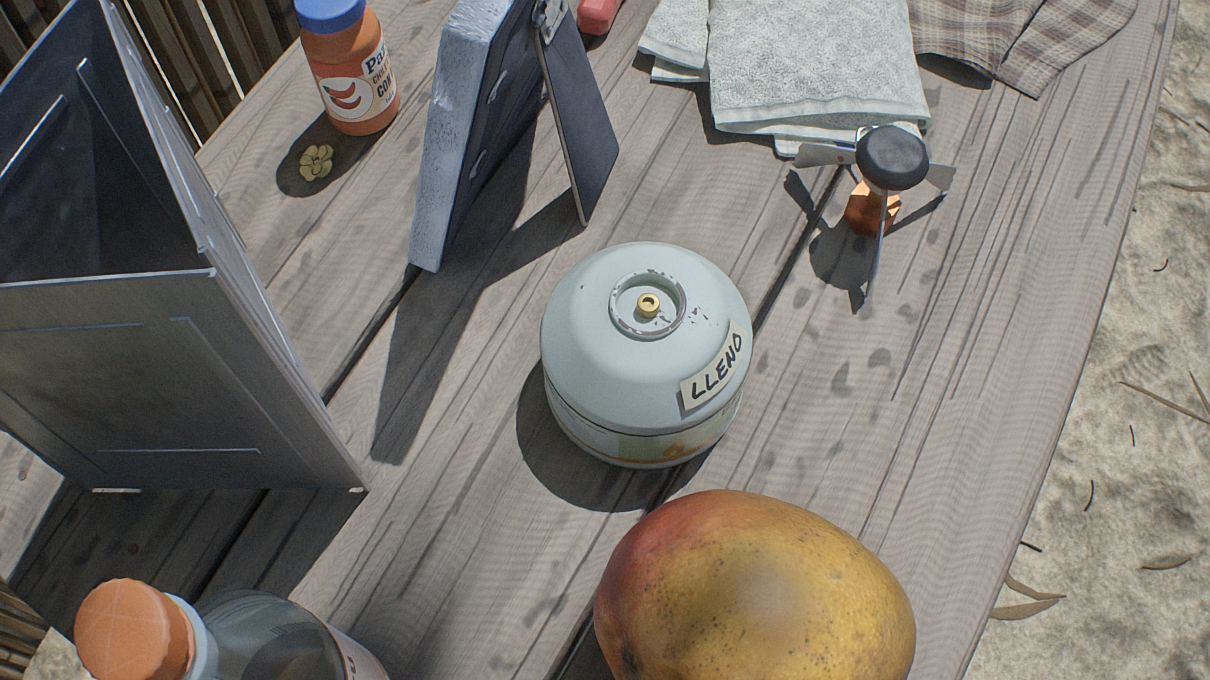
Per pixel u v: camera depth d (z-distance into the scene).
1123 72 0.671
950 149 0.638
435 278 0.597
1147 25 0.694
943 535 0.531
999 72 0.665
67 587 0.516
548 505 0.540
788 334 0.582
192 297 0.339
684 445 0.524
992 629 1.310
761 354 0.576
